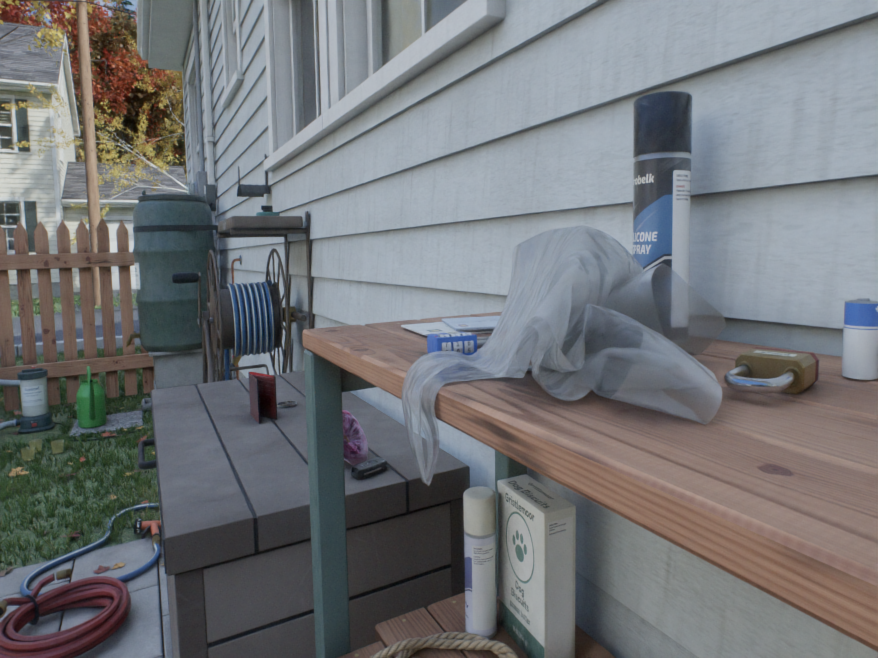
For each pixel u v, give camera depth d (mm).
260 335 2329
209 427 1435
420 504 1091
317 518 841
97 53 30864
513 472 1013
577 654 857
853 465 289
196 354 4373
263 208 2252
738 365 449
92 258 4598
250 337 2312
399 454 1212
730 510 242
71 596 1974
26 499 2910
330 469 844
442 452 1217
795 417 367
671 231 636
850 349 463
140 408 4708
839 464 294
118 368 4741
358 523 1030
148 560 2317
